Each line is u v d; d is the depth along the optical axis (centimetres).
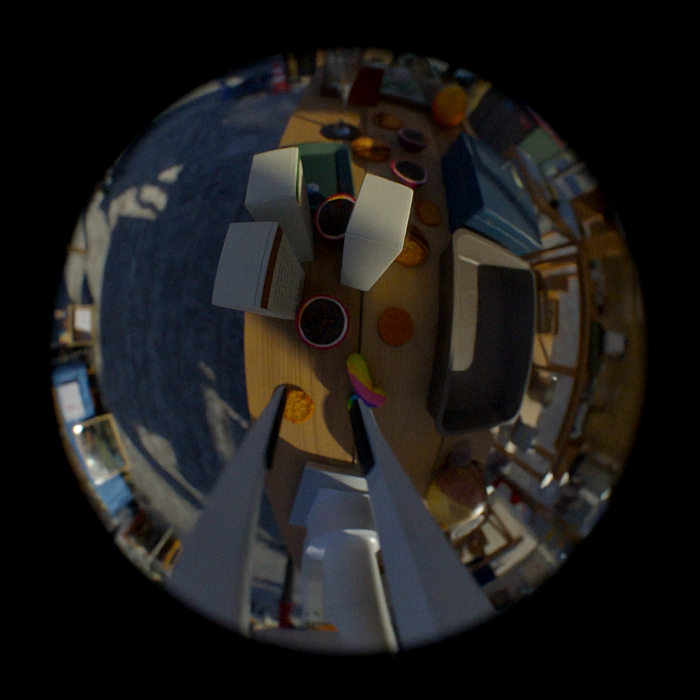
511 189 13.6
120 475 89.2
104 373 87.1
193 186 81.0
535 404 107.2
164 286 91.8
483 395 25.6
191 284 93.8
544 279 88.9
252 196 8.4
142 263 84.1
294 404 22.5
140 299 87.9
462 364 24.4
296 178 8.8
